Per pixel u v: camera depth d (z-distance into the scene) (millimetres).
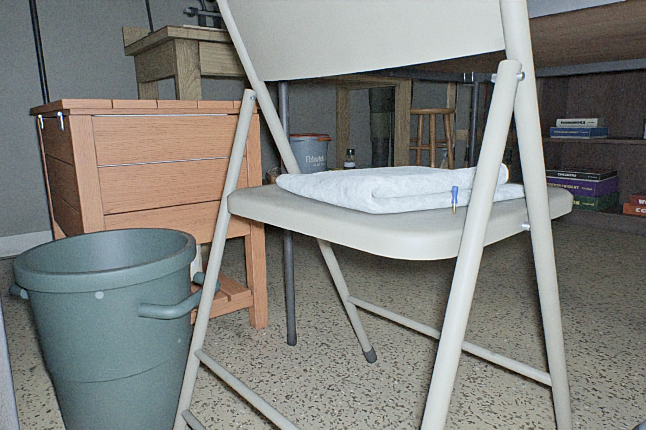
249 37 655
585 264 1675
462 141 3092
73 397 715
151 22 2011
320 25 529
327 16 513
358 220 463
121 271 655
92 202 897
